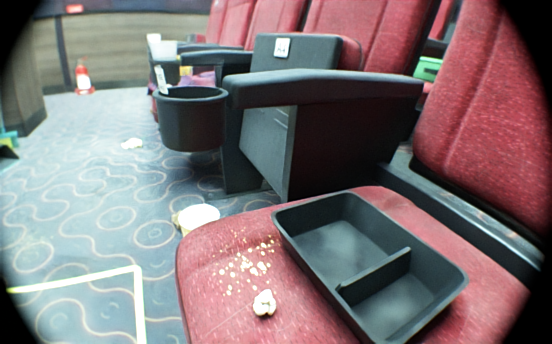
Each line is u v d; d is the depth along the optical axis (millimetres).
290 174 508
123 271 779
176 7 3134
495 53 387
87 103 2599
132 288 729
